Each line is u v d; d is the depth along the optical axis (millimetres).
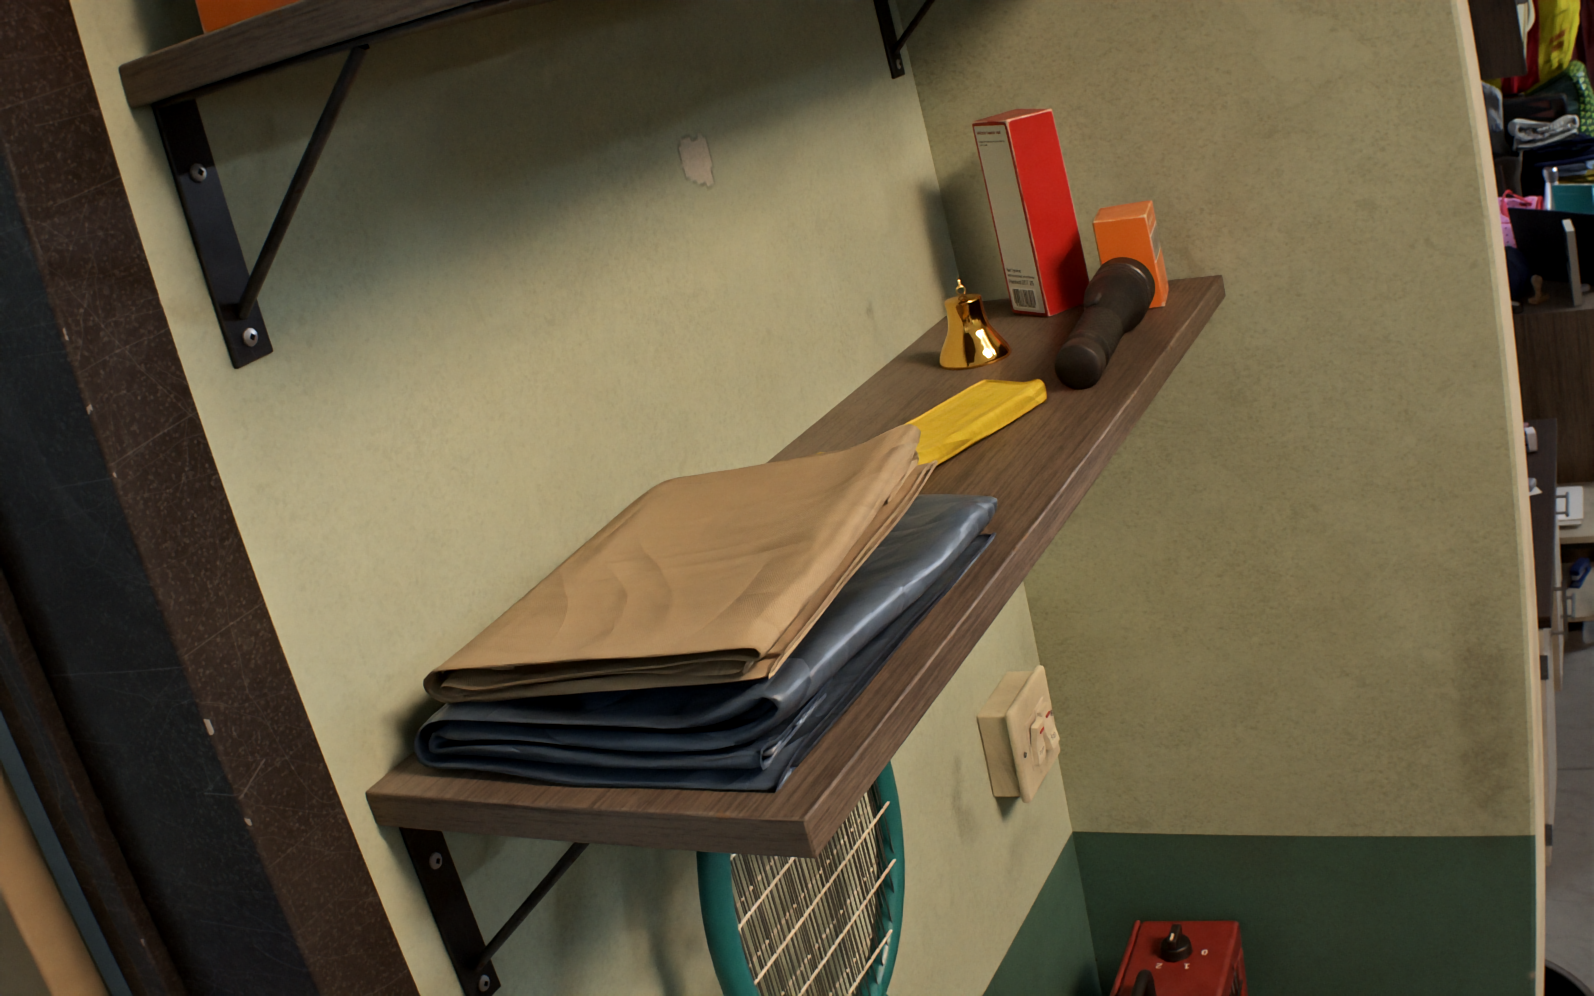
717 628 605
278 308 647
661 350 896
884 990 958
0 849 663
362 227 693
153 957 664
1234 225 1159
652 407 885
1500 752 1217
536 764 651
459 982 715
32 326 548
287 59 552
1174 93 1140
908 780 1140
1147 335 1056
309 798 632
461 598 737
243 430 627
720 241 958
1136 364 998
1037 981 1346
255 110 639
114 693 611
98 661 607
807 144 1064
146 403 573
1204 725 1332
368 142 698
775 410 1004
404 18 509
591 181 846
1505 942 1276
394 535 701
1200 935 1339
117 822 649
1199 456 1243
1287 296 1161
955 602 716
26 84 528
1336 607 1237
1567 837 2961
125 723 615
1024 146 1129
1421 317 1120
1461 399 1128
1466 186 1068
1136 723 1362
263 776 611
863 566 725
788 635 613
